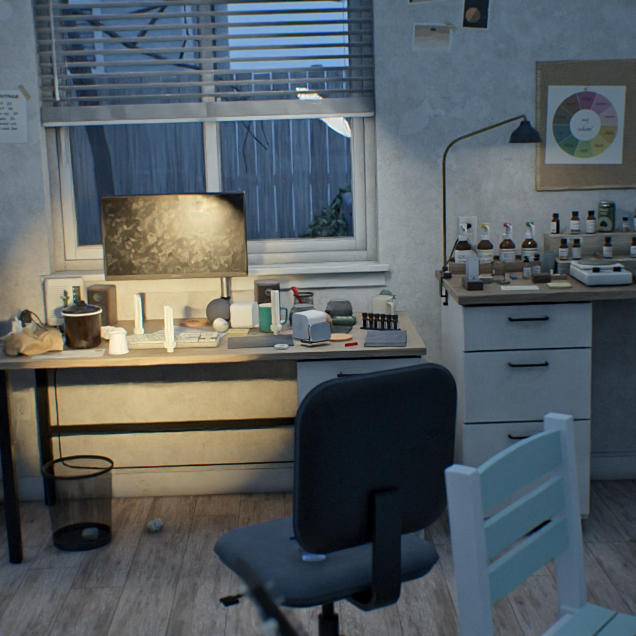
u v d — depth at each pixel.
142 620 3.506
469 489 2.143
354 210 4.589
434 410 2.558
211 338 3.985
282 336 4.060
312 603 2.577
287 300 4.505
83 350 3.933
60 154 4.489
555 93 4.365
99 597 3.682
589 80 4.360
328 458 2.446
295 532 2.487
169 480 4.615
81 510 4.268
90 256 4.565
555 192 4.447
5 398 3.862
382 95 4.367
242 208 4.212
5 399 3.863
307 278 4.478
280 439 4.608
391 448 2.522
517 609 3.502
